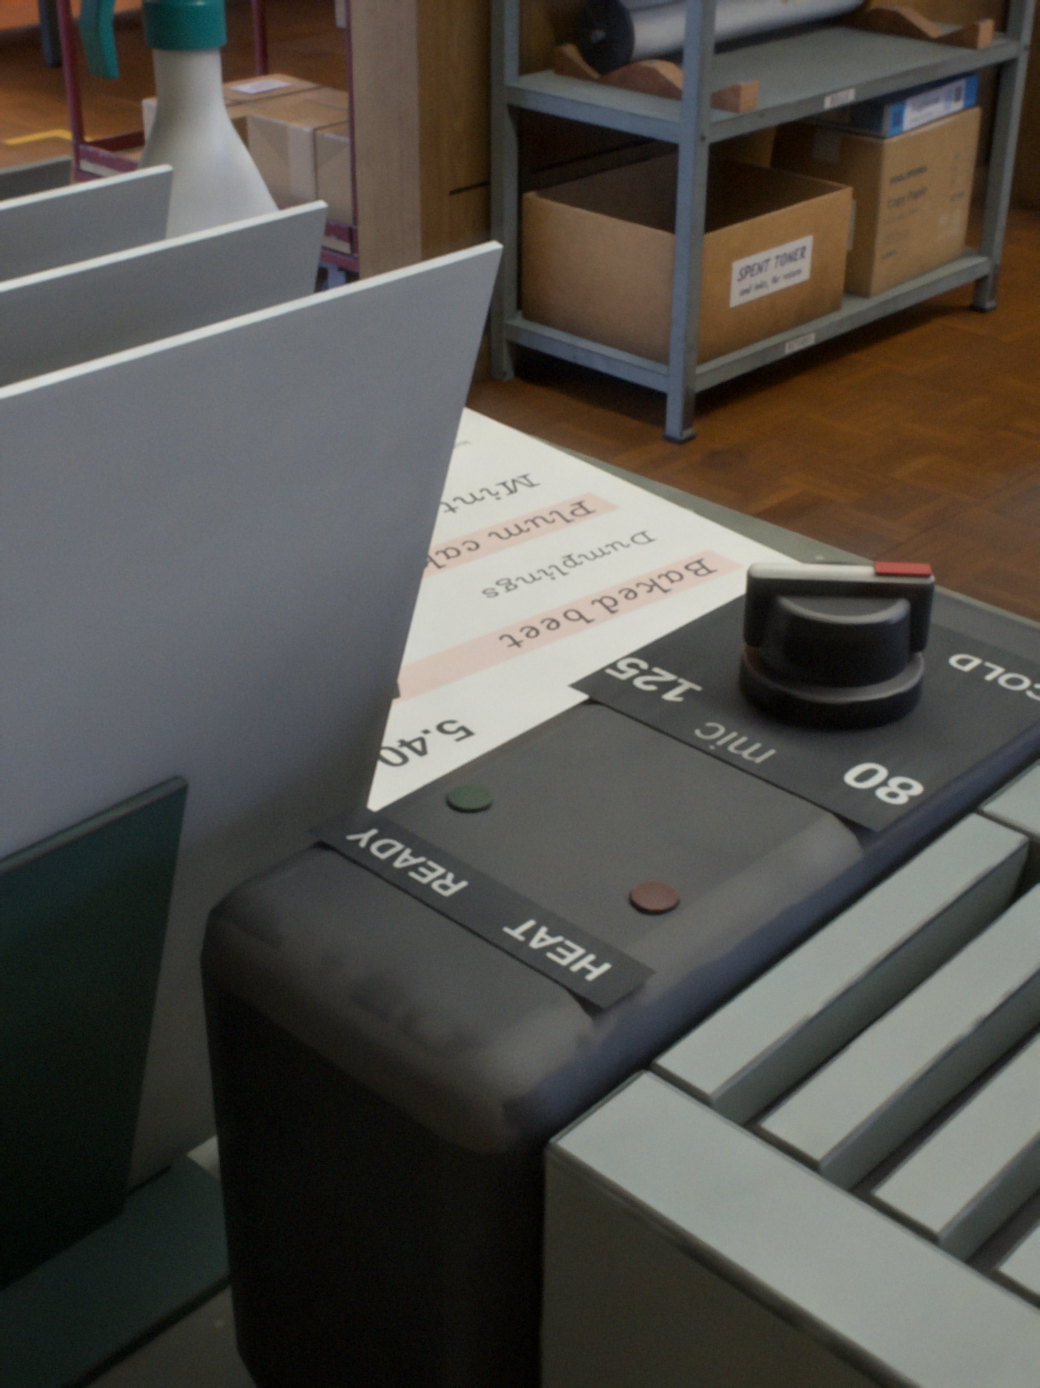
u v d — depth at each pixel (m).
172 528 0.282
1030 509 2.711
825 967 0.302
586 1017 0.281
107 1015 0.350
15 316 0.282
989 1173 0.264
